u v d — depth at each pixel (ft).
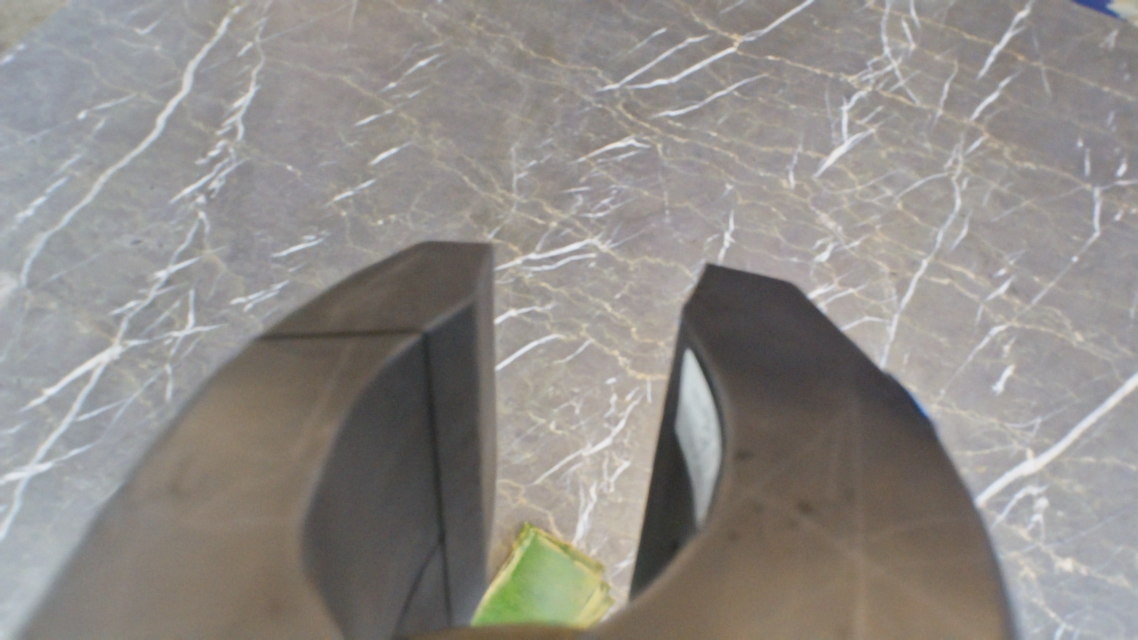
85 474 1.283
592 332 1.384
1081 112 1.591
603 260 1.453
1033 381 1.323
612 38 1.717
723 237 1.470
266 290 1.438
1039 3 1.738
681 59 1.684
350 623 0.231
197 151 1.595
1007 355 1.346
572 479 1.262
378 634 0.273
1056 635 1.139
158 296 1.437
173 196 1.543
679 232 1.478
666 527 0.320
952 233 1.463
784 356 0.267
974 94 1.620
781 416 0.228
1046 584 1.172
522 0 1.779
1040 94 1.616
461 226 1.495
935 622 0.165
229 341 1.391
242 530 0.177
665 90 1.643
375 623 0.267
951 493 0.202
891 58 1.672
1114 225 1.464
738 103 1.622
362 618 0.247
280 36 1.742
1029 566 1.184
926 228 1.470
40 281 1.458
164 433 0.204
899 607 0.168
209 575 0.166
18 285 1.455
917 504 0.197
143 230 1.507
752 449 0.211
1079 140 1.558
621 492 1.250
